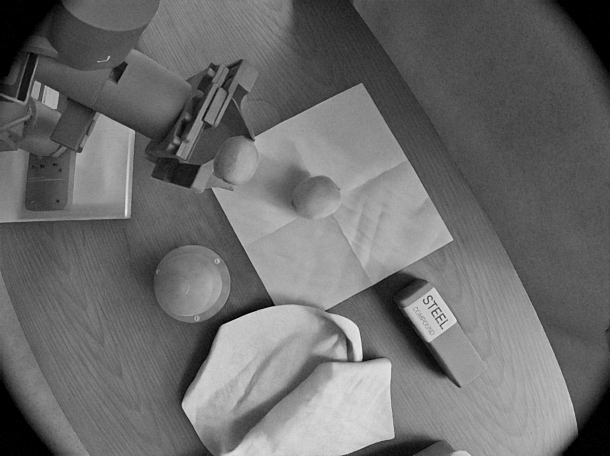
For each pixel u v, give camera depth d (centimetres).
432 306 31.9
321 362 33.6
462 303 34.9
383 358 33.8
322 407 31.3
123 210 34.6
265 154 36.1
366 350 34.6
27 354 117.8
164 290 31.9
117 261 35.3
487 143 54.9
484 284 35.1
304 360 33.7
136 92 19.8
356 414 32.8
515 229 59.5
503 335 34.6
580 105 33.4
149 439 33.8
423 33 54.5
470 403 34.1
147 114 21.0
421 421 33.9
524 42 36.3
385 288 35.1
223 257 35.4
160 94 20.8
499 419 33.9
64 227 35.6
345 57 37.1
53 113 31.5
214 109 21.7
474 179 64.7
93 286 35.1
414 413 34.0
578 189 40.3
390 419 33.8
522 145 47.0
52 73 16.7
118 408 34.0
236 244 35.5
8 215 34.6
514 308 34.9
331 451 31.8
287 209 35.5
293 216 35.5
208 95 21.0
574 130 36.3
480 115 52.8
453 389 34.2
